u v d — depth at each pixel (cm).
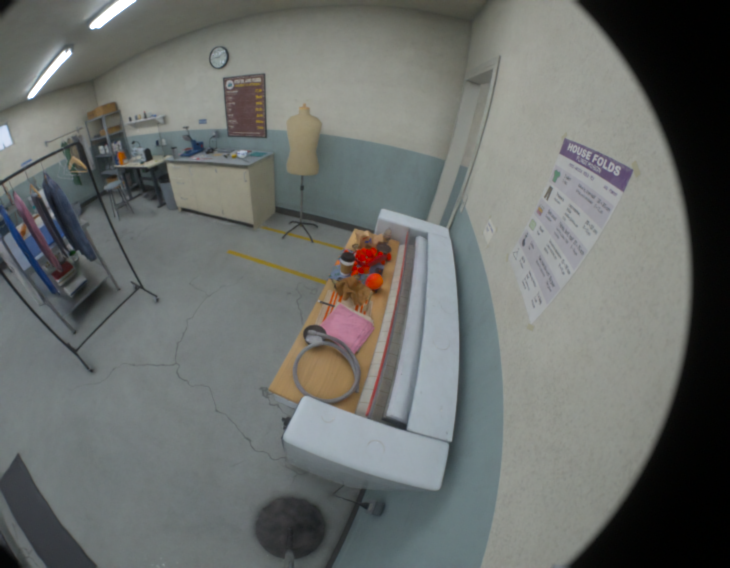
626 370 12.3
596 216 23.6
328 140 246.9
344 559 67.0
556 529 9.7
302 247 284.2
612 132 15.6
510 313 52.7
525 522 15.9
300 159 230.0
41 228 169.9
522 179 56.3
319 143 253.6
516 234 57.9
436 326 76.1
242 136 284.0
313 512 100.3
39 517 58.1
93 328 189.9
